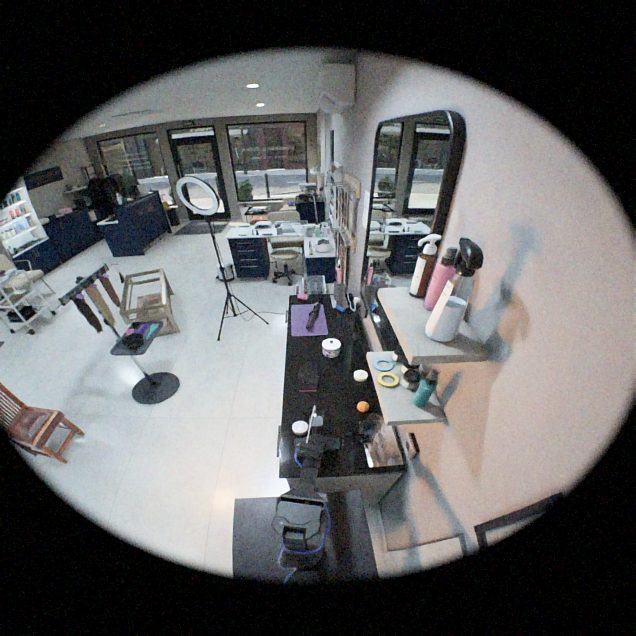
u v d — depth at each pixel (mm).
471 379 592
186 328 2957
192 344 2730
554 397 365
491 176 474
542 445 379
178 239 5532
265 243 3751
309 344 1588
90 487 1507
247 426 1949
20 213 3885
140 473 1626
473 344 542
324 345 1457
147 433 1885
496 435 497
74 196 5198
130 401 2128
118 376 2361
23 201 3689
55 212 4740
